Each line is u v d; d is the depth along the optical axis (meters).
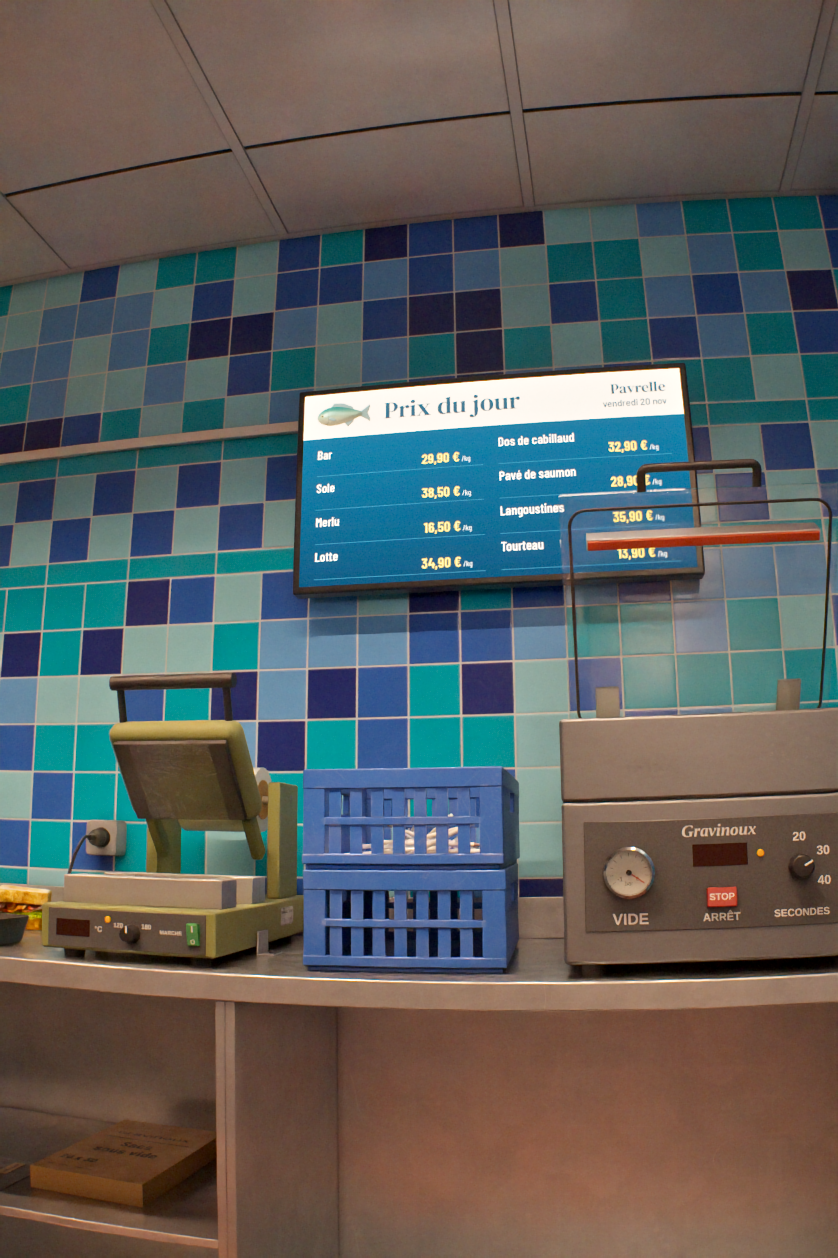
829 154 1.897
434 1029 1.772
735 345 1.989
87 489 2.189
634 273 2.068
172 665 2.051
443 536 1.923
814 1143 1.599
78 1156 1.496
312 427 2.028
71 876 1.473
